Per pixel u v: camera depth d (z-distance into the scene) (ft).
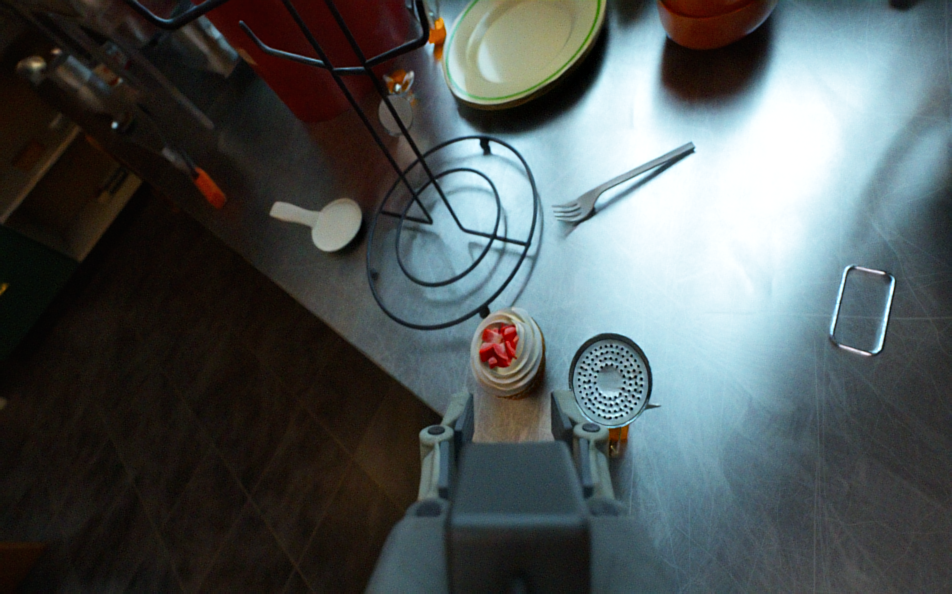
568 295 1.221
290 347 5.698
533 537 0.263
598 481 0.459
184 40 2.808
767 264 1.035
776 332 0.971
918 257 0.920
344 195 1.825
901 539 0.771
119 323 7.725
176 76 3.232
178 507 5.401
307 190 1.952
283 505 4.768
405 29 2.106
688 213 1.168
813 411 0.888
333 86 1.964
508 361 1.052
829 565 0.793
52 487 6.598
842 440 0.853
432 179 1.232
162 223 8.567
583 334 1.159
